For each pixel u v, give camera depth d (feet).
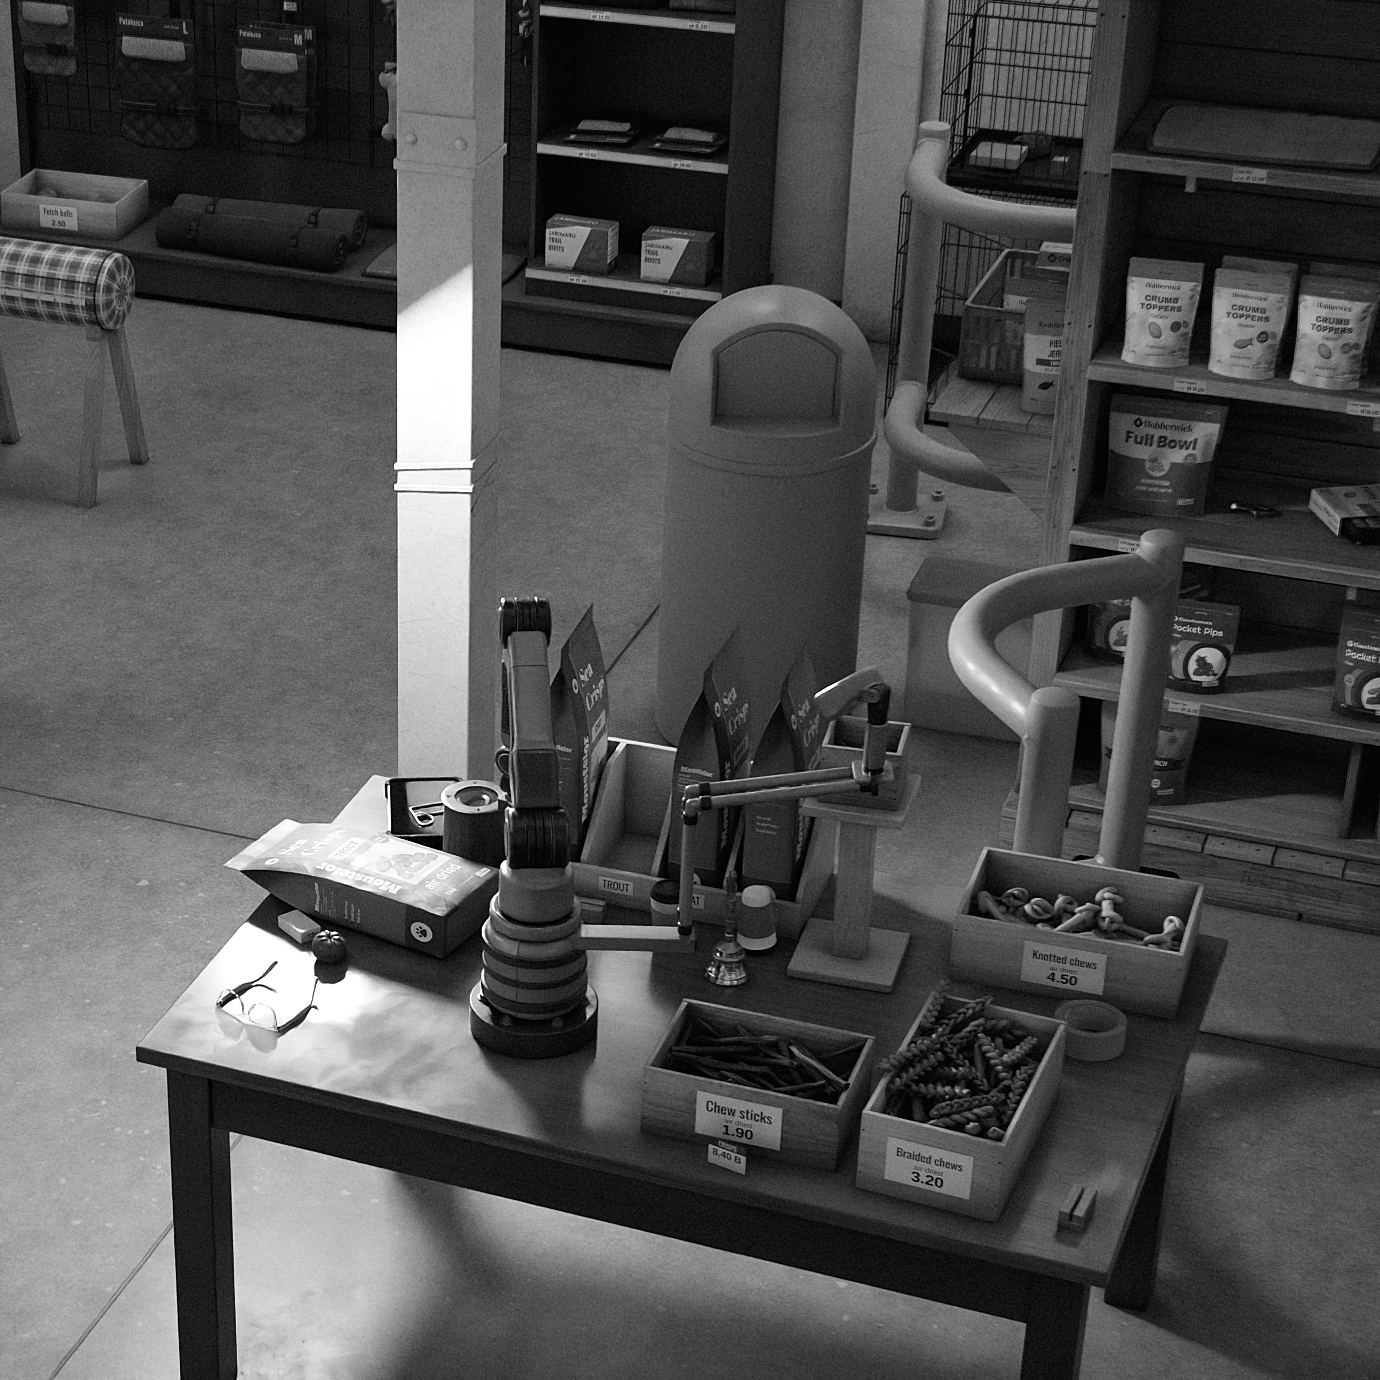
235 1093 16.684
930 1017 15.885
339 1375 17.903
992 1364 17.872
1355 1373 17.741
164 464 29.350
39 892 22.628
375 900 17.389
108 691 25.352
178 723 24.848
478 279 20.234
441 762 21.933
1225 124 20.509
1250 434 22.020
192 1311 17.503
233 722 24.844
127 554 27.629
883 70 30.386
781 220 31.668
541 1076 16.314
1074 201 30.376
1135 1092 16.081
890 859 22.792
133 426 29.068
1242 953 21.596
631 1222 15.997
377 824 18.637
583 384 30.867
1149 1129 15.798
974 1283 15.309
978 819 23.272
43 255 28.005
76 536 27.982
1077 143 29.823
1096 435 21.815
